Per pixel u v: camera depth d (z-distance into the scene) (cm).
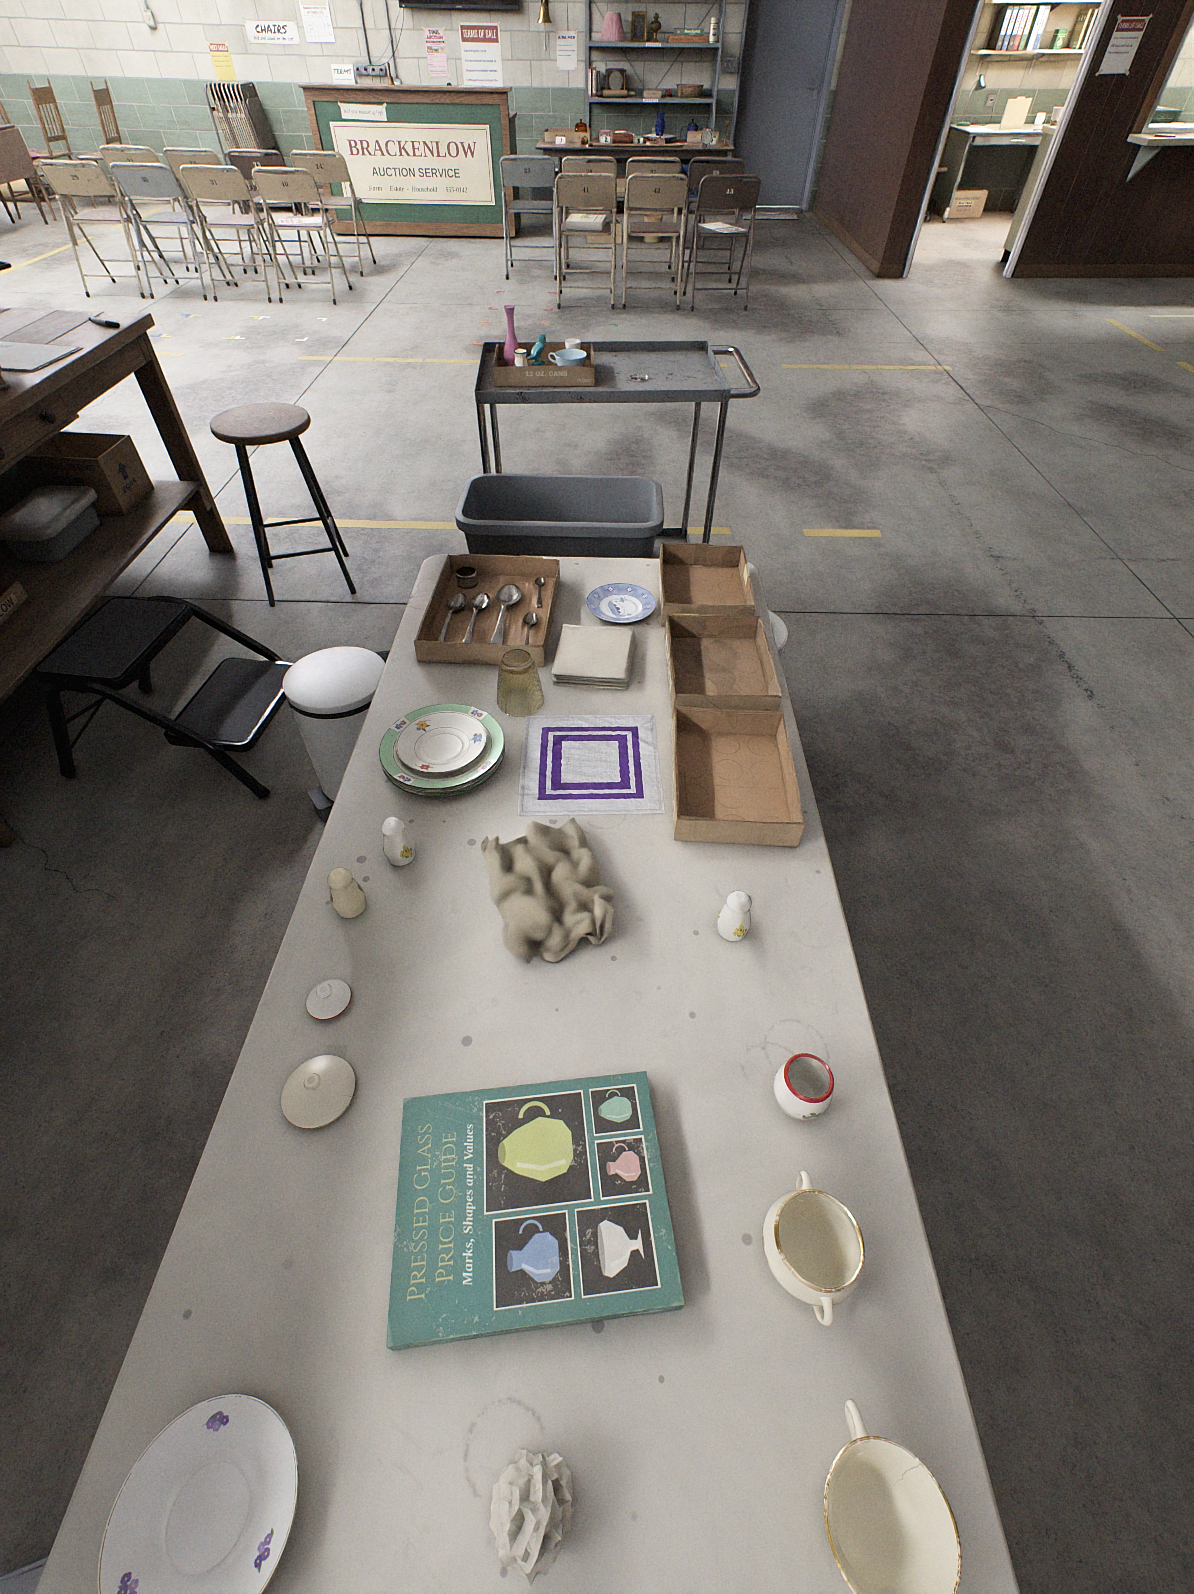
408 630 142.7
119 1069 156.8
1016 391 448.5
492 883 96.7
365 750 119.0
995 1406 120.0
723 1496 59.3
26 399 197.4
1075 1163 145.2
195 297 582.7
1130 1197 141.2
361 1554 57.1
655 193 530.1
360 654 188.0
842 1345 66.0
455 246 722.3
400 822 98.7
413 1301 65.7
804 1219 71.9
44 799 210.5
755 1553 57.2
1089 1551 109.2
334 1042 85.0
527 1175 72.9
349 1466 60.4
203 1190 74.3
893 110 621.0
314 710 174.8
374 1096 80.7
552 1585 56.0
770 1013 87.8
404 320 546.7
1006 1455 116.0
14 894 187.8
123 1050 159.6
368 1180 74.9
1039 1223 137.9
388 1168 75.7
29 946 177.3
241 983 170.7
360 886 96.2
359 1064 83.2
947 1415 62.9
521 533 170.7
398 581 293.9
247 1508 58.4
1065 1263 133.6
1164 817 208.6
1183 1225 138.1
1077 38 744.8
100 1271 131.8
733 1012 87.8
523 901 91.6
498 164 706.4
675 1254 68.3
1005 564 305.9
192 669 253.0
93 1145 146.3
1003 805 211.4
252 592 287.3
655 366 228.5
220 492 347.3
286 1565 56.7
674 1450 61.1
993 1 722.7
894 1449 57.3
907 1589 54.3
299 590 288.6
